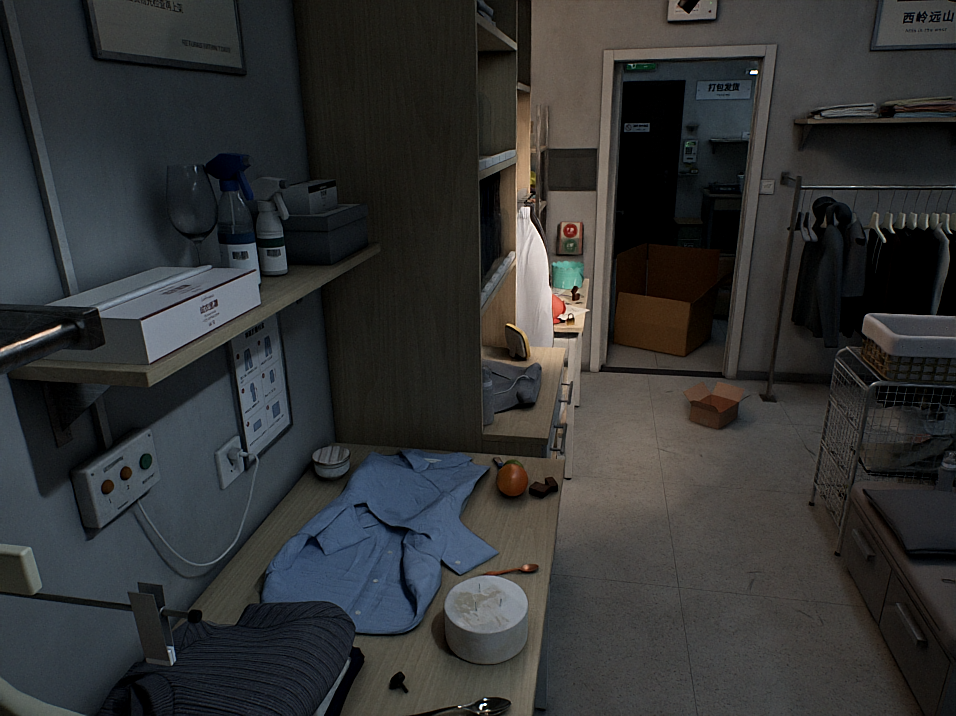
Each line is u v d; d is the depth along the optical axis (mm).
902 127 3926
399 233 1750
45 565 954
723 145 7867
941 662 1870
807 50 3882
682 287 5508
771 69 3936
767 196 4186
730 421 3973
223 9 1315
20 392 899
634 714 2040
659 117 7951
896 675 2166
